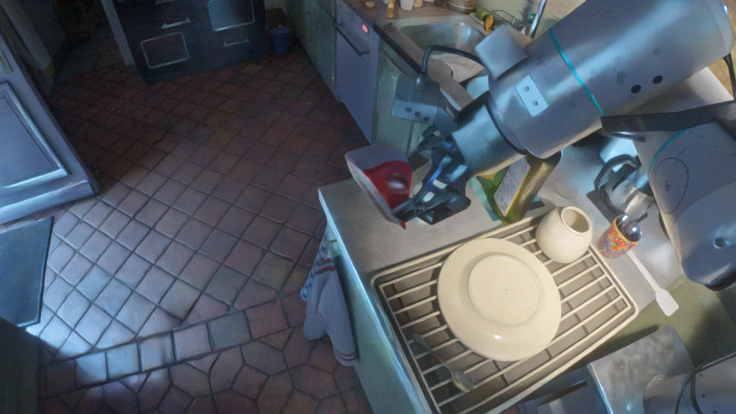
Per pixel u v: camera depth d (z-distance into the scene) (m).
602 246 0.722
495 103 0.282
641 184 0.721
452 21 1.509
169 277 1.545
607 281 0.682
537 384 0.530
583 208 0.827
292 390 1.288
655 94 0.218
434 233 0.753
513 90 0.268
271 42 2.975
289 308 1.508
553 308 0.609
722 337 0.728
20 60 1.208
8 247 1.520
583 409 0.988
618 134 0.269
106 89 2.527
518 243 0.735
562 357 0.576
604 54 0.210
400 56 1.312
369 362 0.956
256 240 1.716
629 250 0.743
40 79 2.359
